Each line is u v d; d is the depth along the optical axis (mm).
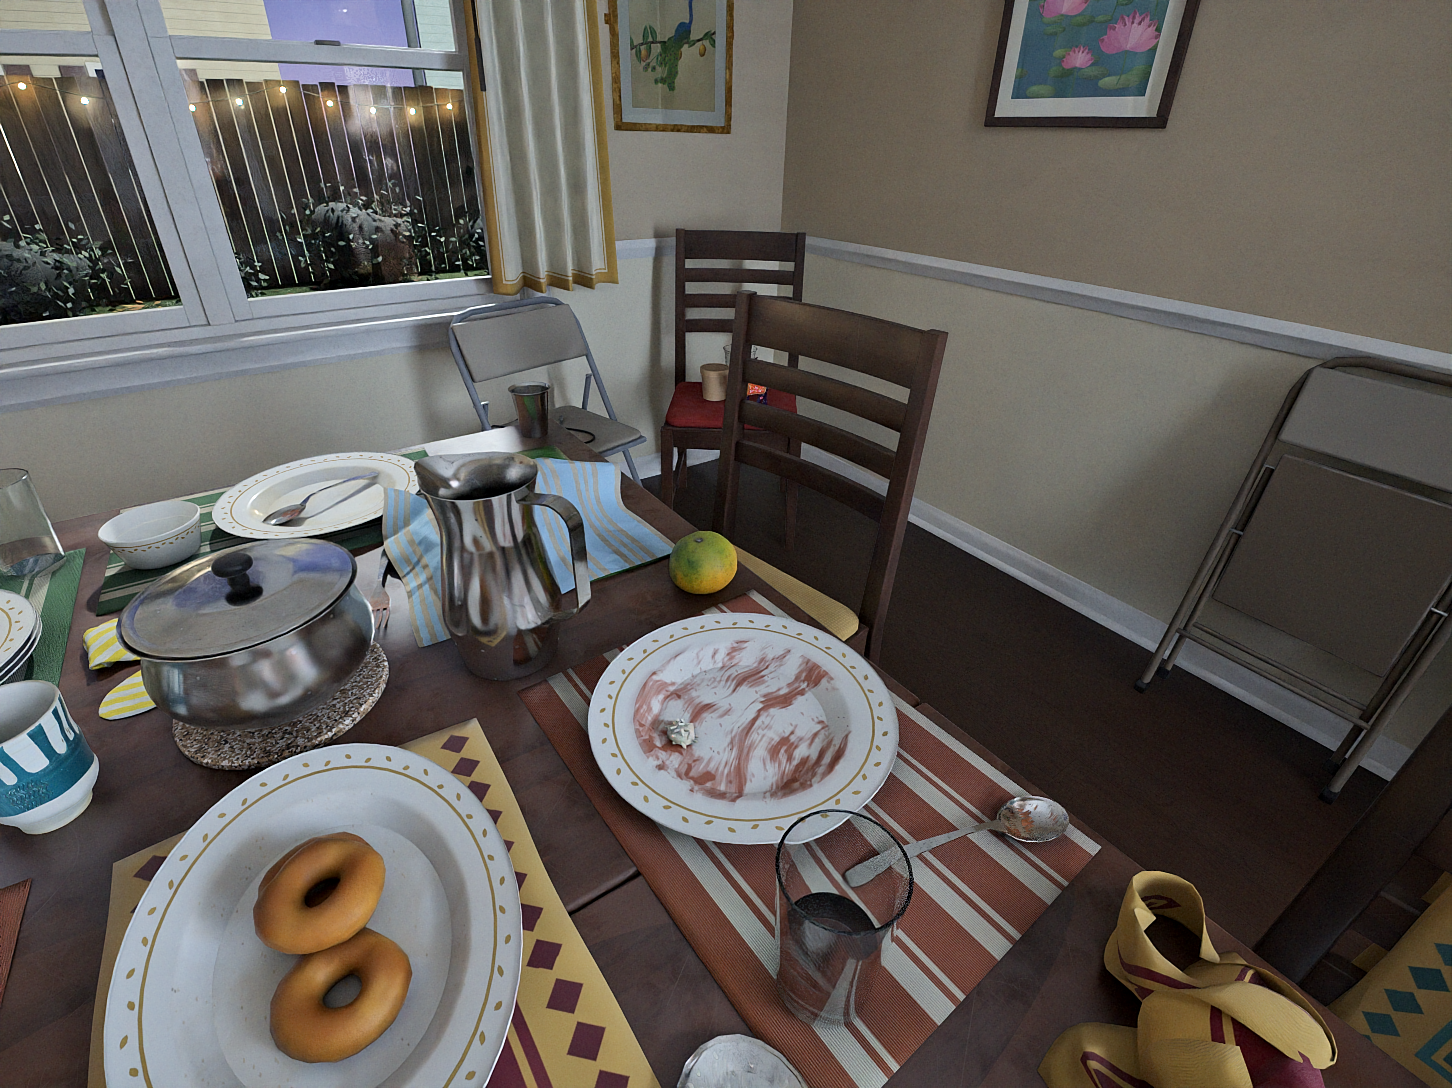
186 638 494
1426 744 423
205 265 1705
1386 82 1194
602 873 473
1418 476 1254
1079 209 1724
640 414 2666
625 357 2517
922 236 2141
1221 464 1619
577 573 572
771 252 2259
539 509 838
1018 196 1847
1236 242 1466
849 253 2390
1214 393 1589
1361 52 1209
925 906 454
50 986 391
